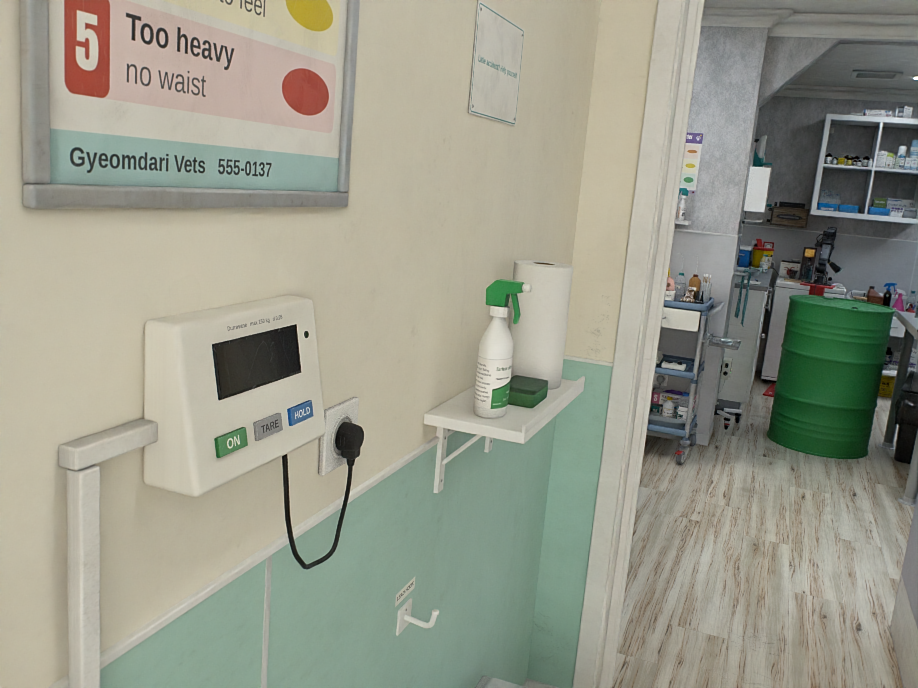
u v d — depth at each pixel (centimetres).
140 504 74.2
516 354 155.6
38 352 61.3
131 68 64.8
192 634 83.6
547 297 152.0
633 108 201.5
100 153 63.3
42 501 63.7
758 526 378.6
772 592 315.5
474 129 135.8
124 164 65.7
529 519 209.7
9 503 60.9
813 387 490.3
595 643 225.2
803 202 696.2
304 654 106.8
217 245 78.8
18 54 56.0
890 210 656.2
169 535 78.6
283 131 85.2
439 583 152.3
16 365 59.6
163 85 68.3
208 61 73.0
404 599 137.0
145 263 70.2
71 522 64.8
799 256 703.3
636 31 198.5
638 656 264.0
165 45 67.9
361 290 107.5
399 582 133.8
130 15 63.9
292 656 103.9
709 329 484.4
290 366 84.8
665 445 488.6
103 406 68.2
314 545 104.9
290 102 85.5
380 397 117.7
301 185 89.8
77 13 59.3
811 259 687.1
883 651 279.7
